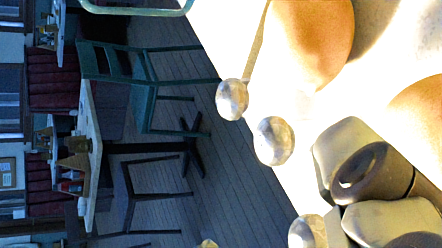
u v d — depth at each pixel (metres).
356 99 0.390
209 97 3.057
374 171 0.071
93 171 2.704
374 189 0.070
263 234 2.412
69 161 2.792
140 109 2.859
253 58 0.575
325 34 0.354
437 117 0.234
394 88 0.351
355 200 0.071
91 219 2.936
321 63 0.363
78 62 5.615
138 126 2.911
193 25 0.741
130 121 5.158
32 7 5.467
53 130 5.526
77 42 2.726
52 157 5.669
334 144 0.090
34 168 6.516
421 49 0.327
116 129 5.473
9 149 6.674
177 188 3.687
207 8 0.686
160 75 4.076
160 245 4.147
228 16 0.620
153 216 4.343
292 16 0.359
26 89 5.049
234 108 0.412
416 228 0.062
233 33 0.606
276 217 2.290
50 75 5.297
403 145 0.248
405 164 0.072
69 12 4.964
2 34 5.572
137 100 2.926
